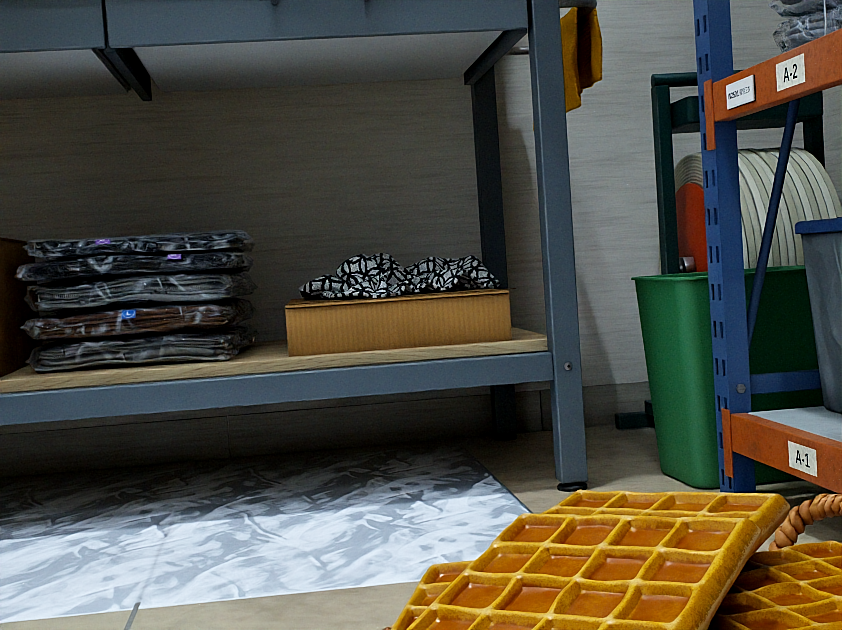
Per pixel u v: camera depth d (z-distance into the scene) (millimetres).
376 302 1699
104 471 2122
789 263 1838
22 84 1851
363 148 2189
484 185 2139
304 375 1619
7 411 1573
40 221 2123
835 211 1862
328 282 1873
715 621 666
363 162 2190
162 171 2146
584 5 1698
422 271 1955
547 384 2251
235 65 1810
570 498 852
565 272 1653
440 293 1744
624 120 2248
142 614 1202
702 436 1607
